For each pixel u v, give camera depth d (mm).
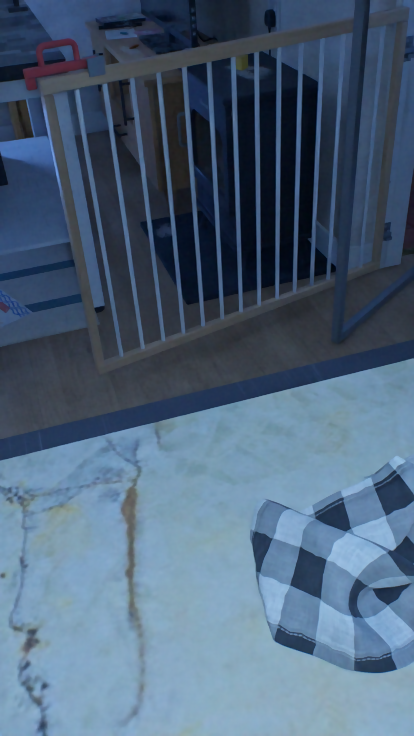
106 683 396
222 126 1863
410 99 1852
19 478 532
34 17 2050
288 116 1865
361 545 399
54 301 2105
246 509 494
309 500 498
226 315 1882
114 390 1744
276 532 440
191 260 2238
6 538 486
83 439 568
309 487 508
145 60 1382
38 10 3037
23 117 2924
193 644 413
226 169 1918
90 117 3356
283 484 512
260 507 464
